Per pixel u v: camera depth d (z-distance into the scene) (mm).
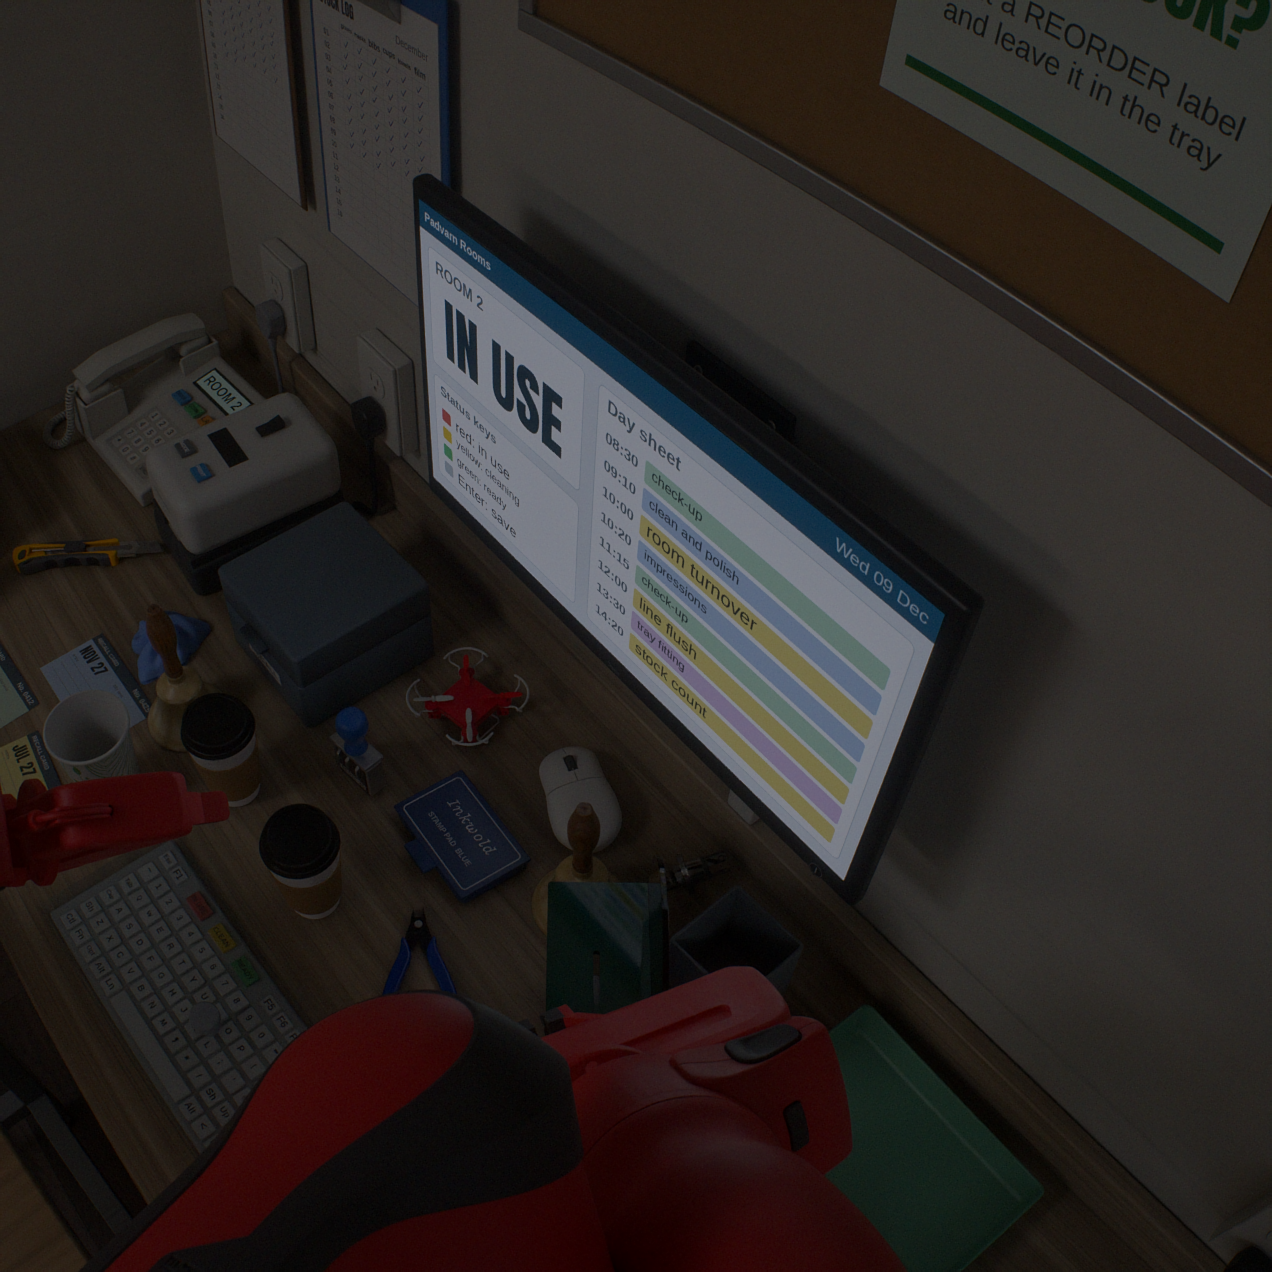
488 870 1067
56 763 1120
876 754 727
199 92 1332
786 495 683
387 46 950
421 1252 299
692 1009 561
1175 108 475
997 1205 903
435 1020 342
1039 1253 879
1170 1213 845
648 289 859
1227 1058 731
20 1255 825
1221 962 701
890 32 573
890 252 668
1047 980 854
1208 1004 726
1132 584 638
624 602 886
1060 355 586
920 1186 913
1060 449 638
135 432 1389
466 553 1272
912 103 586
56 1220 850
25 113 1198
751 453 691
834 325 731
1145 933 748
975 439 684
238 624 1193
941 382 684
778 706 788
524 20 789
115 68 1239
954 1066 972
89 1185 1413
